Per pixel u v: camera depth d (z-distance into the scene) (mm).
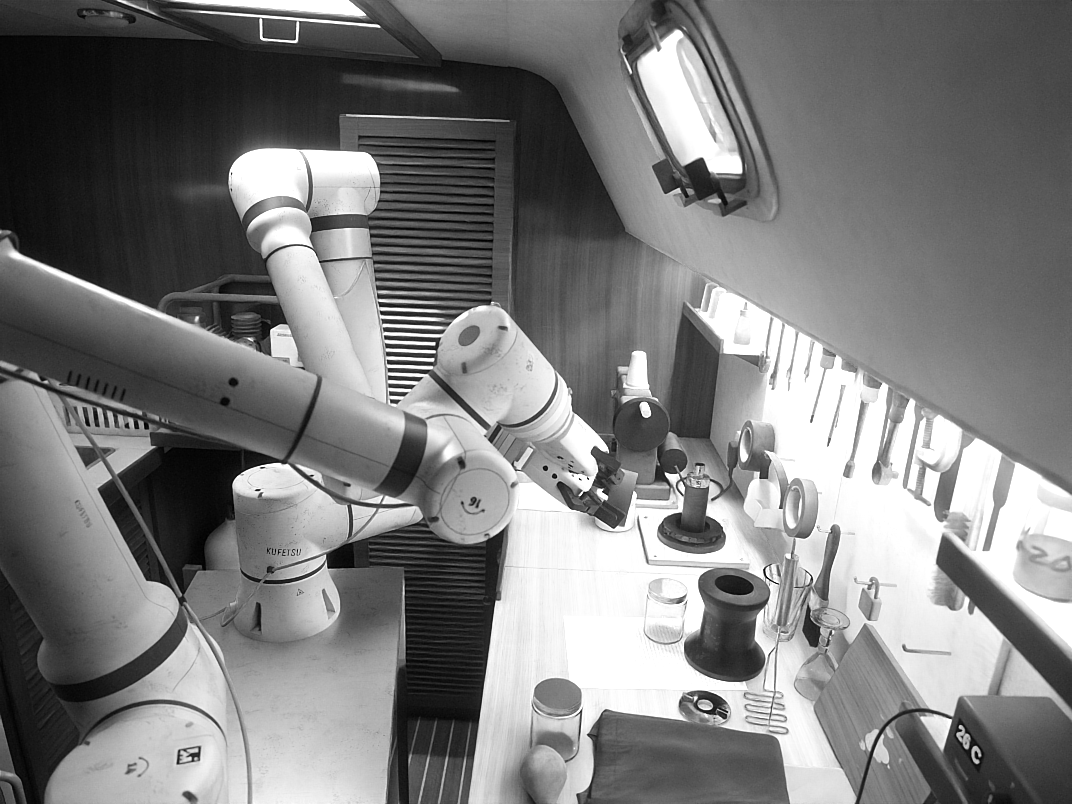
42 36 2097
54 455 737
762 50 575
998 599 635
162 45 2102
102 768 694
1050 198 334
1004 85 326
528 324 2330
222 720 855
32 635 1595
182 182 2218
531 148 2173
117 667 779
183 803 664
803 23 485
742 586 1307
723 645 1265
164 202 2236
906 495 1068
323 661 1313
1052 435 434
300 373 691
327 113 2153
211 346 643
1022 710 706
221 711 866
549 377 922
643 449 1864
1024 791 614
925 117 402
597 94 1473
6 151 2196
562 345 2348
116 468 1941
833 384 1366
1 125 2173
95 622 776
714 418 2374
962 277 450
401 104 2143
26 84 2137
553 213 2228
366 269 1421
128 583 806
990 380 478
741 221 897
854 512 1246
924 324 537
